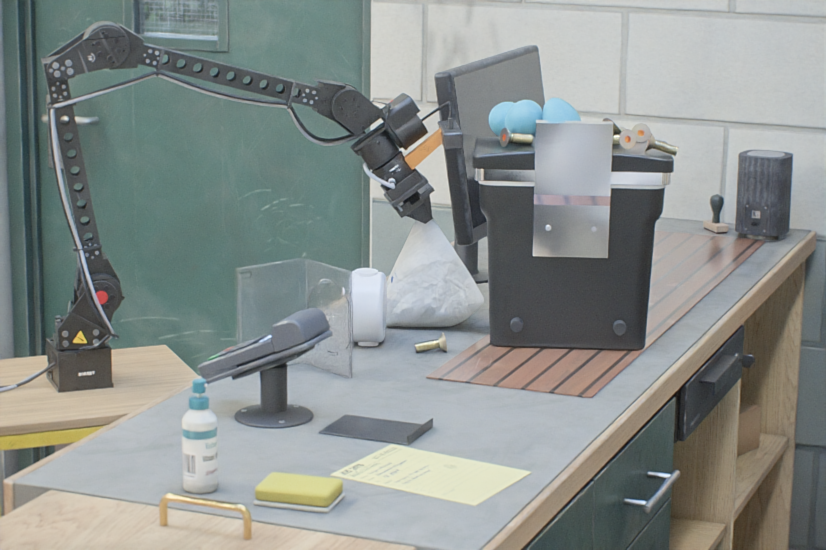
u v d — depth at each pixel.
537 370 2.956
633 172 2.995
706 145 4.076
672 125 4.094
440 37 4.250
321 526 2.303
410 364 2.995
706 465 3.585
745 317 3.432
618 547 2.767
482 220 3.351
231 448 2.585
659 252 3.779
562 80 4.166
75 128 3.042
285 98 3.109
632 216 3.020
